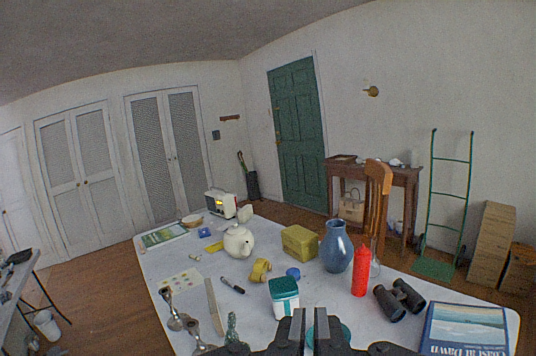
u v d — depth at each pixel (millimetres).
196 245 1188
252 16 1983
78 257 2639
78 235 2646
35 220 2197
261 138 3776
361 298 664
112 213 2938
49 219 2335
